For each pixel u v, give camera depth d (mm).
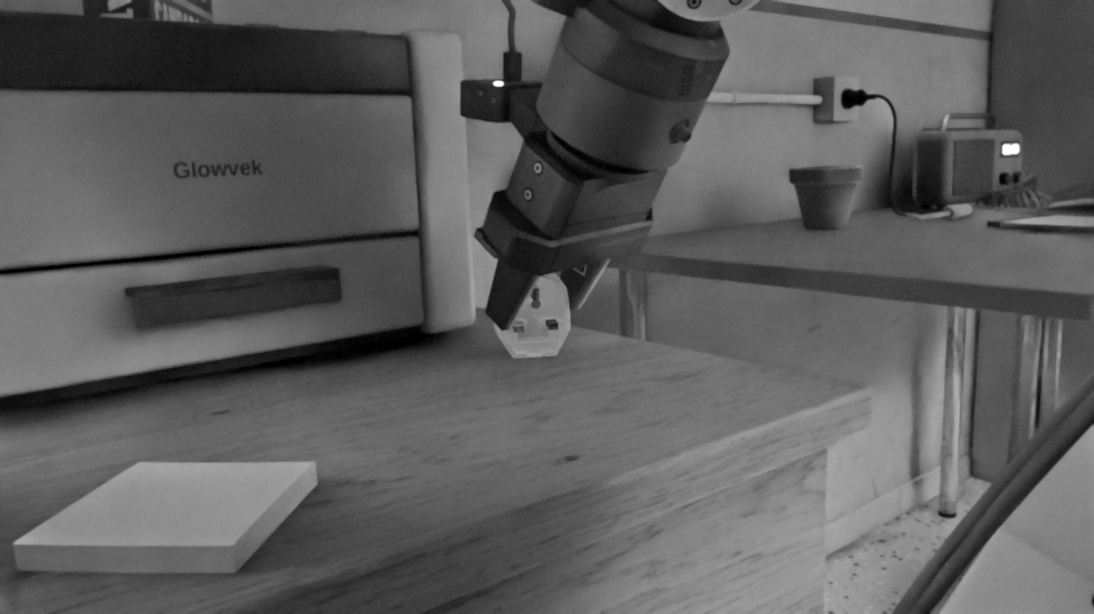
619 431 399
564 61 439
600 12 416
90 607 254
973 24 1955
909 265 915
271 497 307
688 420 412
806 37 1567
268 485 319
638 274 1222
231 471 336
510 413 434
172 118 482
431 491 335
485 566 304
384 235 636
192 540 275
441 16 1087
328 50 535
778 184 1563
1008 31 1970
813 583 479
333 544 291
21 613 251
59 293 454
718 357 536
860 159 1723
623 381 488
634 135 437
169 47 476
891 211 1685
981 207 1604
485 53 1135
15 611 253
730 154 1469
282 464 342
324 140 540
